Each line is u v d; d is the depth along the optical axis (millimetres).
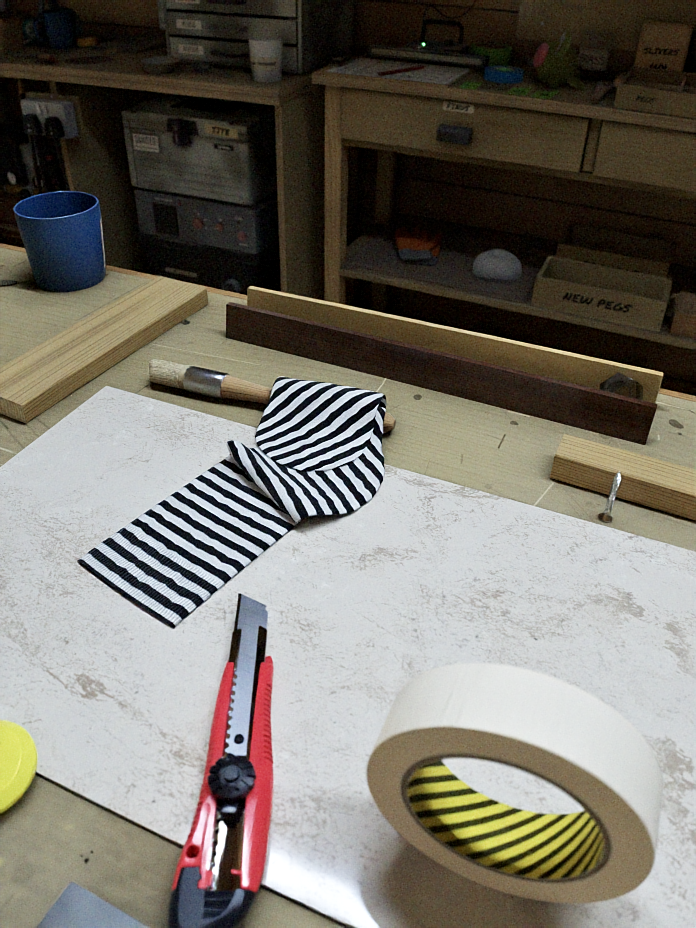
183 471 542
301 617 438
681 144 1508
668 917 310
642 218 2011
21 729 362
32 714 382
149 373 624
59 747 367
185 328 718
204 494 519
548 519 510
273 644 422
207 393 615
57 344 653
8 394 589
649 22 1688
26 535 486
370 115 1734
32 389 595
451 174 2156
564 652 421
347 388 589
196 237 2169
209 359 673
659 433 598
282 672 407
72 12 2096
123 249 2387
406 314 2475
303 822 341
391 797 307
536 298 1852
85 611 437
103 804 345
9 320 725
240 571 466
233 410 610
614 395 581
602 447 544
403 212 2280
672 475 519
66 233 736
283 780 357
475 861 311
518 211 2138
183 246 2199
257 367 663
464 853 312
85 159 2124
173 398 622
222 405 615
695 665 415
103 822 341
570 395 592
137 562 466
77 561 469
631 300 1758
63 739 371
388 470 548
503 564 475
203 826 326
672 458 572
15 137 2410
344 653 418
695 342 1738
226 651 417
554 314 1840
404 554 481
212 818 328
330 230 1959
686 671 412
